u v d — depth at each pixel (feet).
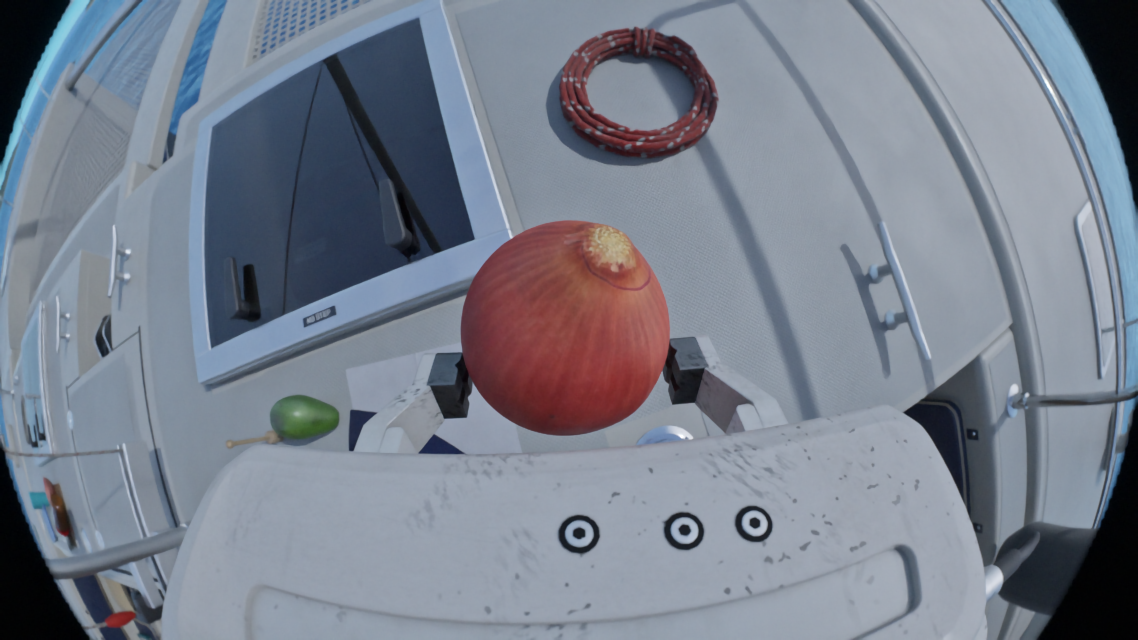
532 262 0.319
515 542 0.217
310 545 0.206
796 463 0.243
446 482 0.252
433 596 0.187
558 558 0.208
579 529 0.221
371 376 1.608
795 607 0.168
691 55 1.706
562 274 0.305
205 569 0.165
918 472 0.212
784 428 0.272
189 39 3.492
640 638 0.170
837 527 0.198
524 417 0.349
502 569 0.202
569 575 0.199
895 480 0.213
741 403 0.338
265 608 0.168
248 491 0.232
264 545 0.199
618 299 0.308
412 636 0.171
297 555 0.198
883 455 0.232
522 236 0.357
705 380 0.375
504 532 0.222
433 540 0.217
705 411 0.392
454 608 0.182
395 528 0.222
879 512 0.198
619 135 1.647
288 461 0.261
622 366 0.320
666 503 0.232
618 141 1.638
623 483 0.247
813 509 0.212
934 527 0.174
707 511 0.224
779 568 0.185
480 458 0.272
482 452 1.543
